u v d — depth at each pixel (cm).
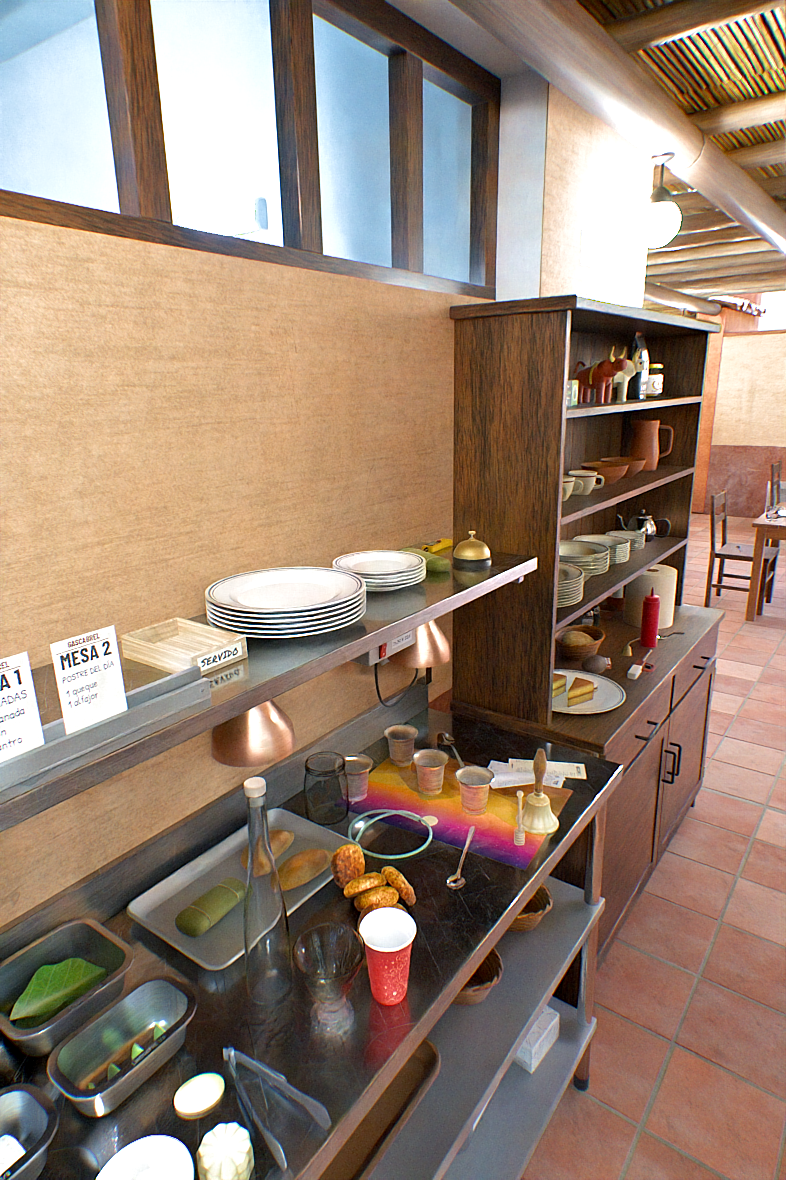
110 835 118.8
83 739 78.4
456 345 179.7
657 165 344.8
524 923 160.2
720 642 494.7
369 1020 98.9
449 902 120.7
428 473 179.7
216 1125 85.7
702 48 227.3
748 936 235.1
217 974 107.2
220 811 135.8
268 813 143.3
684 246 511.1
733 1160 169.2
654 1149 171.7
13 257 93.5
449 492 189.3
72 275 99.9
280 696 147.4
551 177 208.8
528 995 146.0
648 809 233.3
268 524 137.3
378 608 127.9
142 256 108.0
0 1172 78.6
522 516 179.9
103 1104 85.2
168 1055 92.2
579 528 265.0
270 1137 81.3
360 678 169.2
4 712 72.5
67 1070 89.1
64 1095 89.9
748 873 264.6
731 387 907.1
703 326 242.2
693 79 251.9
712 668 283.3
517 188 211.2
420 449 175.3
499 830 139.6
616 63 191.1
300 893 123.4
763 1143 172.9
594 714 196.3
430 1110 123.7
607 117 210.4
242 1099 87.5
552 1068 169.8
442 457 183.9
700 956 227.4
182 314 115.0
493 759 166.1
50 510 102.2
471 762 164.9
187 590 123.9
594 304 165.4
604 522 286.1
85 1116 87.2
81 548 106.9
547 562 178.8
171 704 87.4
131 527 113.2
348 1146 118.0
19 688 73.4
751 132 306.3
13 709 73.2
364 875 119.7
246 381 127.7
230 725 110.4
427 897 122.0
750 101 266.7
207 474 123.7
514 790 153.1
